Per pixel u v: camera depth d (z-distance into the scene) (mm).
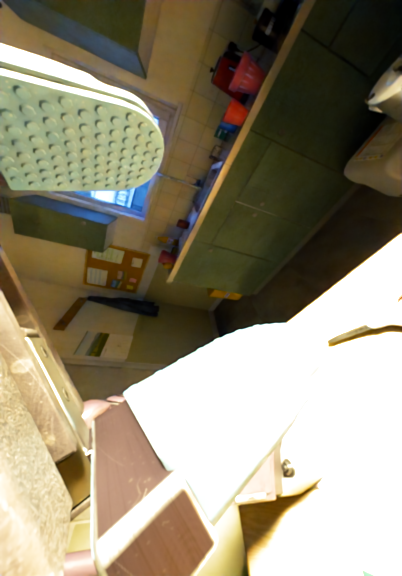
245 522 402
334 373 343
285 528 330
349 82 884
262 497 283
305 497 319
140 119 59
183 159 1490
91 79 52
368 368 300
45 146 57
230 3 1019
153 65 1152
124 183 83
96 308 2141
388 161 781
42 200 1512
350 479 274
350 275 377
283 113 943
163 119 1368
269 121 960
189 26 1064
